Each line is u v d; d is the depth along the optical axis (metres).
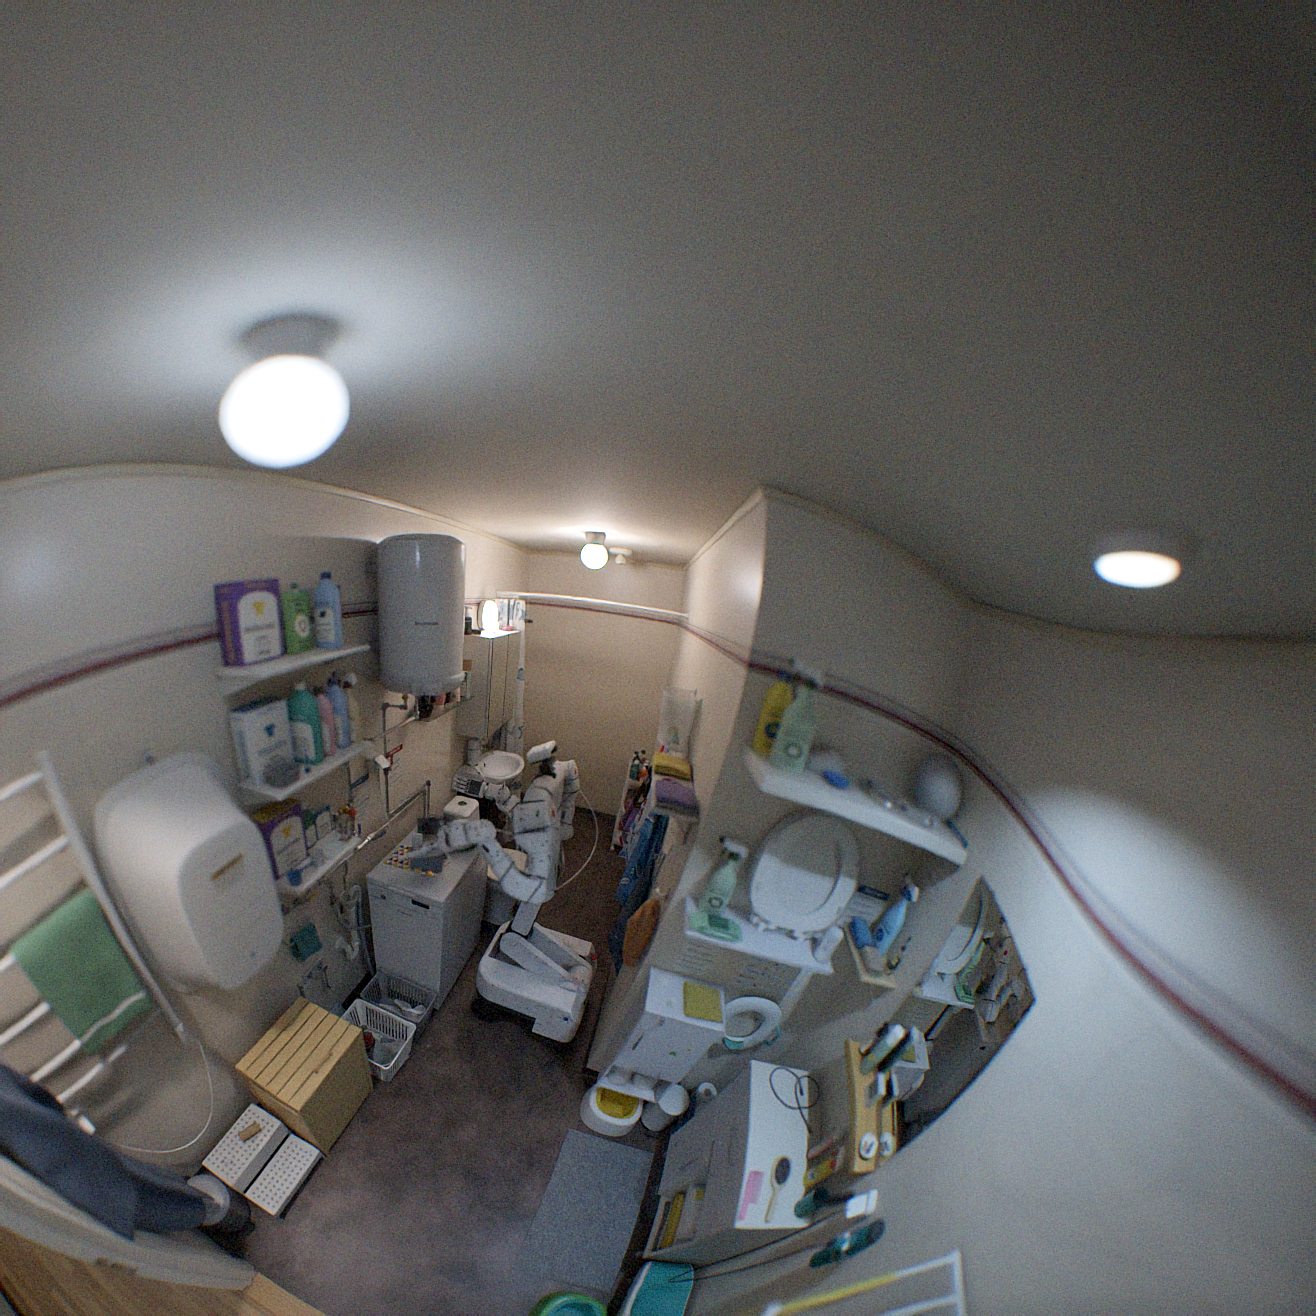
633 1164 1.449
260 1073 1.365
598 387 0.419
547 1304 0.890
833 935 0.871
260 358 0.281
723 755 1.006
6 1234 0.637
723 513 0.969
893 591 0.516
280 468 0.920
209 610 0.981
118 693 0.829
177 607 0.894
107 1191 0.546
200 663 1.014
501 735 3.217
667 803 1.205
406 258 0.137
